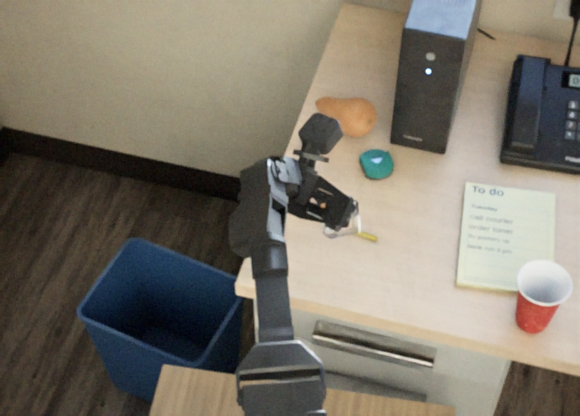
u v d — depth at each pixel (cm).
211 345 209.2
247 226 132.2
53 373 241.3
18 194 273.8
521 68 184.7
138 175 275.0
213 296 227.4
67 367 242.3
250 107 242.6
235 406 168.5
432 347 170.9
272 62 229.1
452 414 167.6
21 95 262.8
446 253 171.7
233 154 257.7
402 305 165.5
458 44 163.4
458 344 163.6
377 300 166.1
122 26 233.4
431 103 175.0
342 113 183.9
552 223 174.3
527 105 181.2
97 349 224.4
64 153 276.5
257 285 127.8
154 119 255.6
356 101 183.7
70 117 264.3
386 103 192.5
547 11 198.2
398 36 203.5
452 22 164.9
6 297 254.1
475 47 201.6
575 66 198.4
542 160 181.3
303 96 234.8
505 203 176.9
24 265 259.9
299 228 174.8
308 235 173.9
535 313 156.5
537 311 155.8
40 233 266.0
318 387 120.5
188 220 268.5
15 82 259.4
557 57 199.9
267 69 231.2
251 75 234.1
